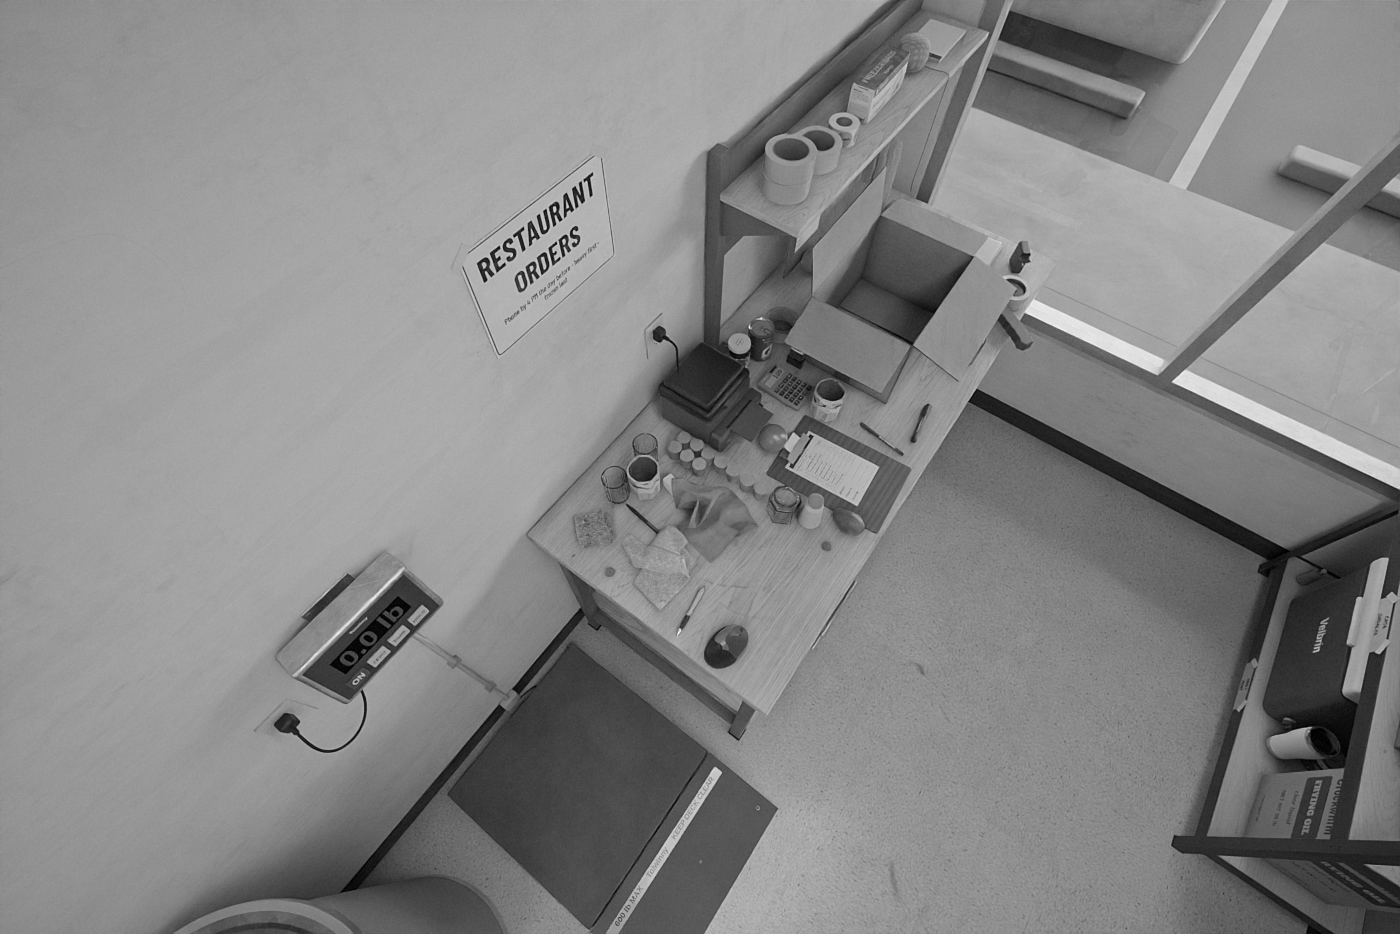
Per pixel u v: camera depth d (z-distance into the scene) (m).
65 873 0.976
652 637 2.175
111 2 0.522
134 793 1.006
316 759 1.393
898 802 2.106
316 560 1.064
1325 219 1.690
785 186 1.378
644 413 1.818
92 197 0.578
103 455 0.702
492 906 1.941
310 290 0.800
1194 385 2.267
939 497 2.658
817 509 1.571
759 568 1.593
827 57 1.620
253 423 0.833
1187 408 2.281
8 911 0.925
